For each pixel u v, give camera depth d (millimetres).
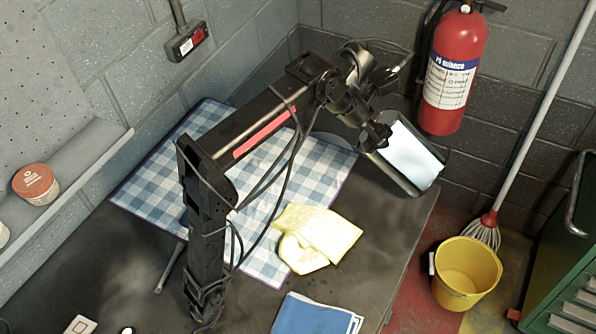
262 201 1116
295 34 1789
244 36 1471
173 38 1160
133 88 1113
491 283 1677
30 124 872
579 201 1445
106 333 929
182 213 1108
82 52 944
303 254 1013
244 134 649
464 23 1263
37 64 840
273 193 1130
